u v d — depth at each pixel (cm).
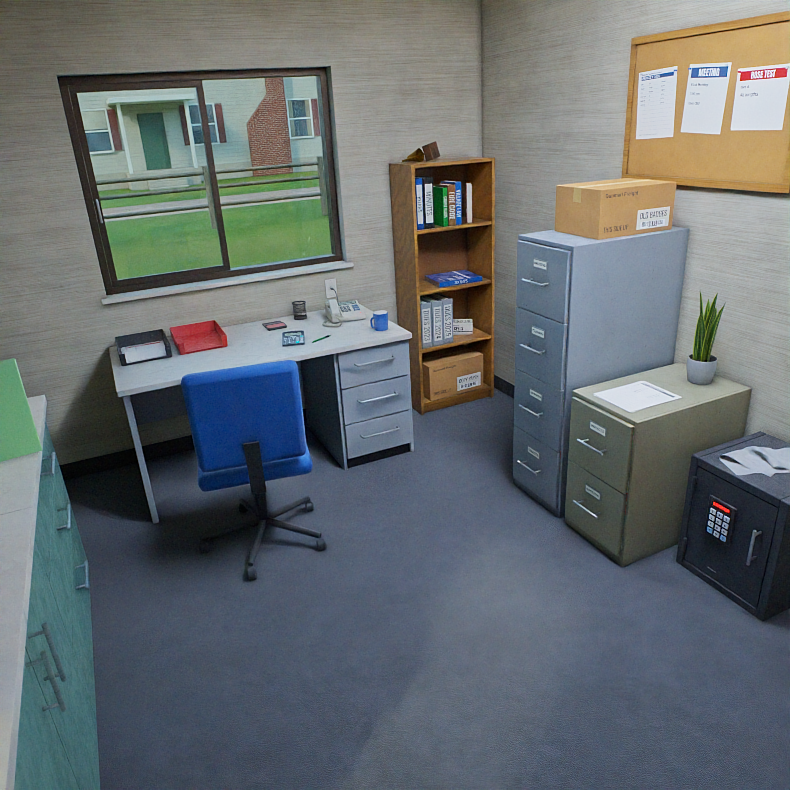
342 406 346.7
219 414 246.6
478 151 410.1
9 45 292.6
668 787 182.0
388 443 366.4
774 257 247.4
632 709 207.0
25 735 120.5
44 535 190.1
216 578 280.9
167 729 210.2
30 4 290.7
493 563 279.6
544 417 297.9
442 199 380.5
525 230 387.5
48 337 341.5
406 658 232.8
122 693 225.0
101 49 308.1
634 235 271.5
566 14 318.5
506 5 358.1
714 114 255.9
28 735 122.5
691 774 185.2
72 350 348.7
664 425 252.5
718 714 203.0
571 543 289.2
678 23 262.8
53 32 297.9
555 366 282.0
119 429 374.0
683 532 265.4
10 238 318.9
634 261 272.8
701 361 271.9
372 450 363.4
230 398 244.6
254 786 190.1
